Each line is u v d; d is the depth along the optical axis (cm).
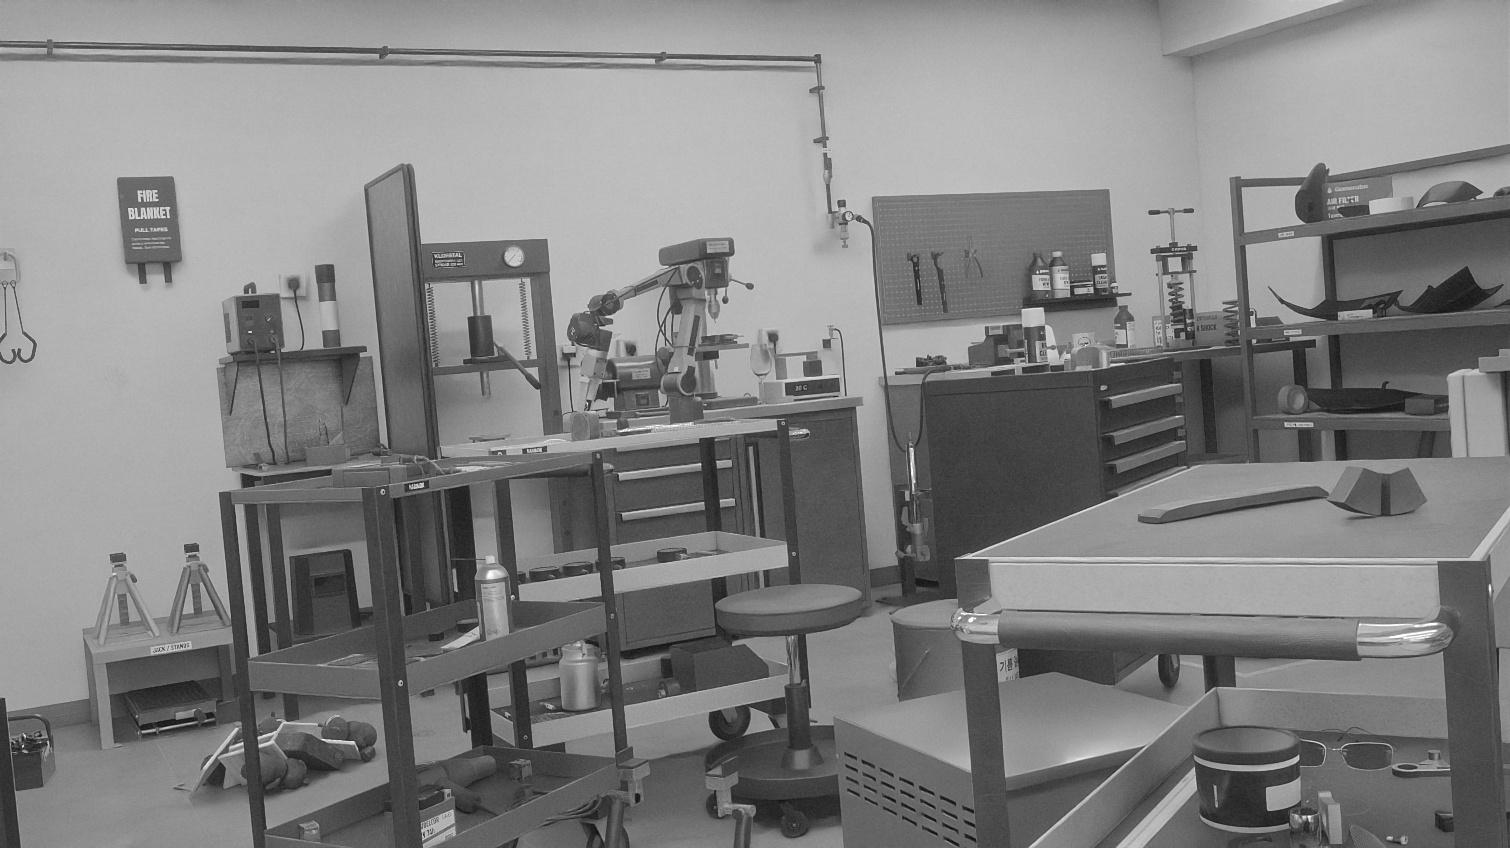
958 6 665.6
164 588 514.1
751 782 323.5
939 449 392.7
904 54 652.5
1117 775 161.6
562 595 345.2
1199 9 695.9
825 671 487.5
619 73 591.1
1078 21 696.7
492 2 567.2
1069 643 116.7
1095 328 701.7
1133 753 213.9
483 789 309.8
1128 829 158.3
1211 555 120.9
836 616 327.8
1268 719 192.2
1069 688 251.9
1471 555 111.4
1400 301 636.2
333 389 539.6
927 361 634.6
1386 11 628.8
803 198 629.4
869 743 235.8
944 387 390.2
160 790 407.7
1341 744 182.4
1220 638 110.3
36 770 420.9
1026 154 683.0
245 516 514.5
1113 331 706.6
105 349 505.4
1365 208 589.7
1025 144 682.7
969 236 665.9
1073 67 695.4
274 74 530.6
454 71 560.5
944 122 662.2
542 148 576.5
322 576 487.5
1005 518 384.5
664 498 536.9
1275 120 686.6
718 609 335.3
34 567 495.6
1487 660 109.2
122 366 507.9
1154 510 143.2
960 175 666.2
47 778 427.9
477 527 564.9
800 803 348.8
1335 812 148.5
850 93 639.9
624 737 305.2
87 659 496.6
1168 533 135.2
